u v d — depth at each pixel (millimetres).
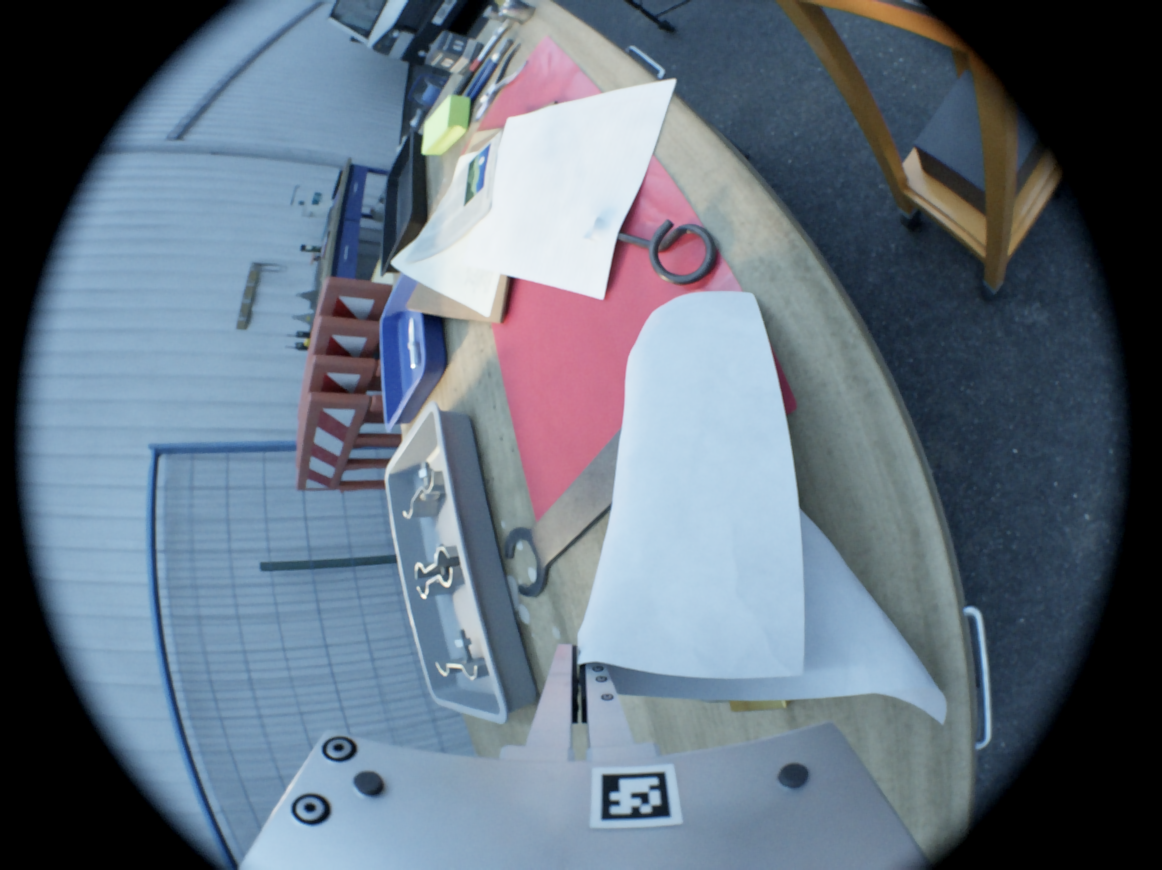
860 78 364
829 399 201
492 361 470
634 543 164
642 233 300
